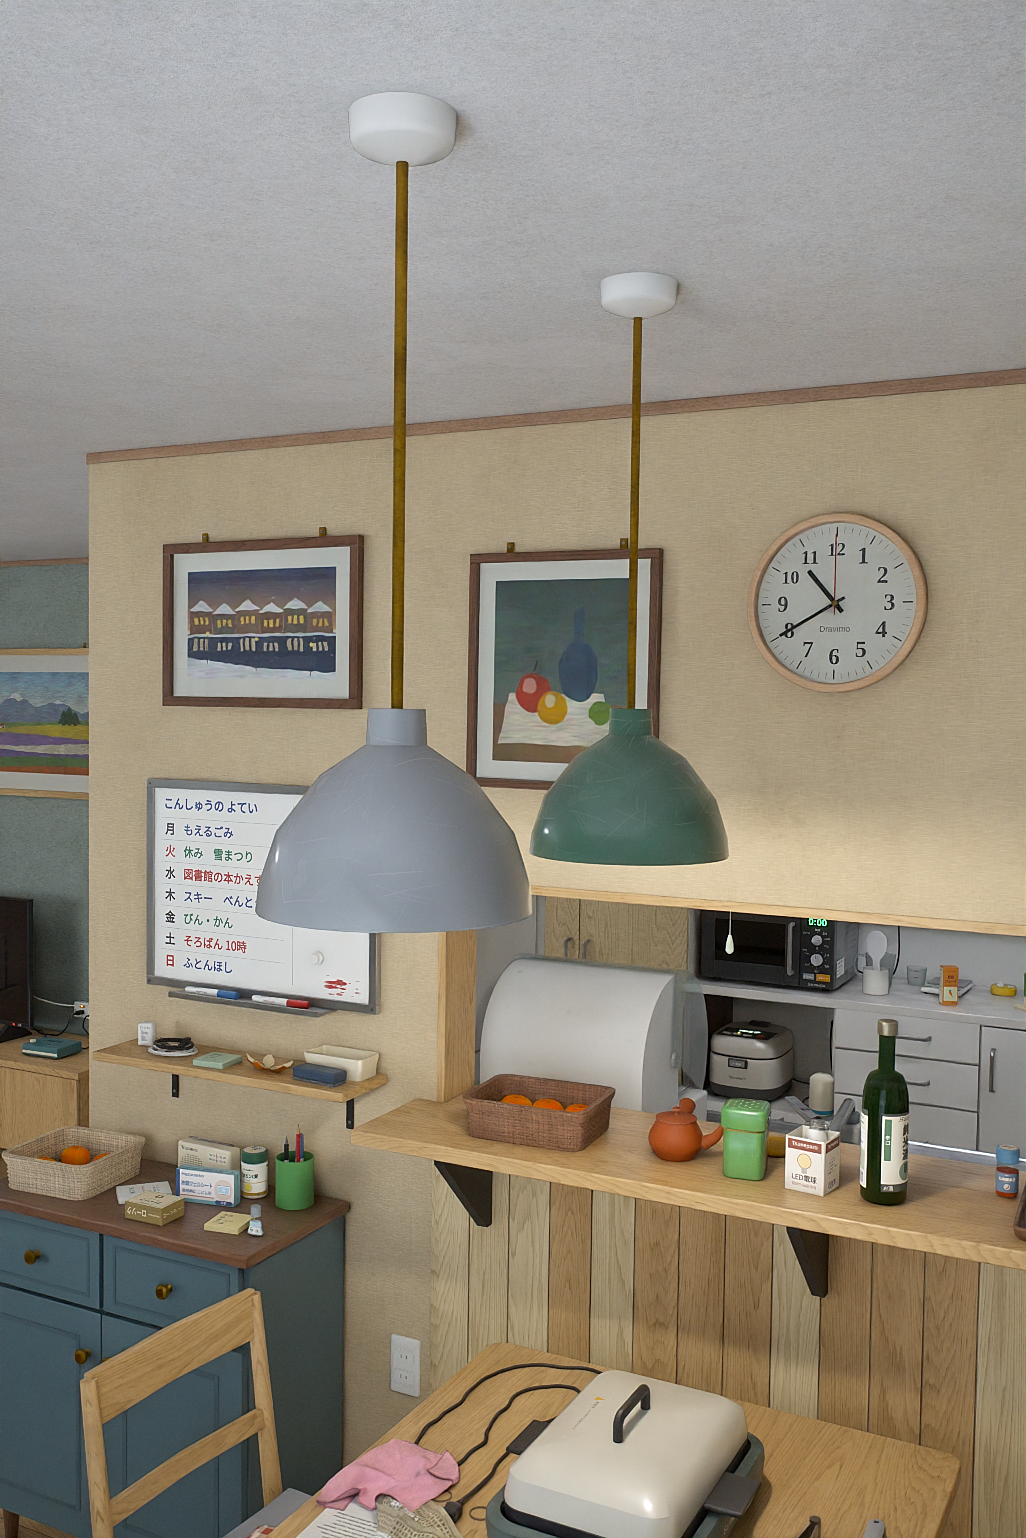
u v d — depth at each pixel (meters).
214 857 3.118
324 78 1.264
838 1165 2.407
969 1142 4.328
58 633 5.844
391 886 1.247
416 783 1.298
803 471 2.495
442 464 2.830
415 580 2.869
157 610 3.182
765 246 1.713
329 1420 2.962
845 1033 4.493
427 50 1.206
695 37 1.176
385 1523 1.901
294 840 1.296
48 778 5.885
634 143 1.402
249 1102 3.113
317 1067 2.879
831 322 2.051
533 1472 1.834
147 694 3.205
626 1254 2.701
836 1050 4.508
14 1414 2.980
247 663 3.058
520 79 1.260
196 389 2.558
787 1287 2.557
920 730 2.418
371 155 1.343
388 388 2.529
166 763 3.187
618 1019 2.965
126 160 1.464
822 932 4.580
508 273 1.836
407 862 1.255
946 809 2.403
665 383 2.459
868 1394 2.497
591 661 2.684
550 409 2.693
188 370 2.409
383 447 2.892
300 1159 2.963
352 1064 2.879
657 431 2.618
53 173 1.504
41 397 2.645
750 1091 4.693
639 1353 2.696
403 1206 2.937
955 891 2.401
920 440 2.400
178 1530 2.782
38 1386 2.944
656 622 2.607
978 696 2.372
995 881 2.370
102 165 1.479
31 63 1.241
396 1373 2.950
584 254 1.753
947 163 1.443
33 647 5.912
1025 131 1.360
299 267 1.822
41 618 5.885
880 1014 4.439
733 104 1.307
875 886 2.463
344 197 1.564
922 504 2.403
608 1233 2.717
